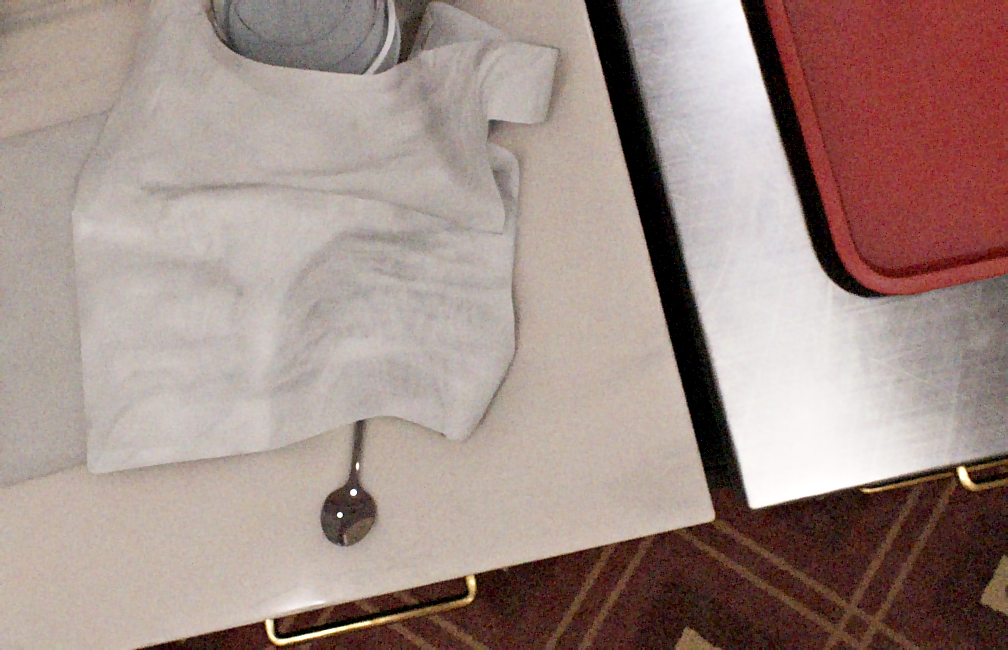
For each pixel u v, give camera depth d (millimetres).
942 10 659
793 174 643
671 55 658
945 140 643
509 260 626
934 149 641
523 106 607
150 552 600
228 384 604
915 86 649
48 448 606
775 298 628
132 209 618
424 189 557
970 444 611
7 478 605
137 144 582
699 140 647
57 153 636
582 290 629
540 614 1479
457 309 602
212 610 594
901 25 657
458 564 599
